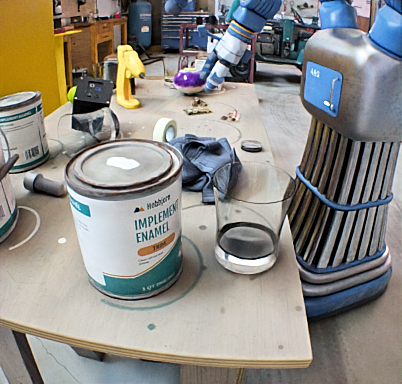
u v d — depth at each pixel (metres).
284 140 2.648
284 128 2.895
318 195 1.037
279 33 4.459
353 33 0.859
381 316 1.137
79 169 0.279
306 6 6.238
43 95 1.456
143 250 0.285
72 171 0.285
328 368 0.963
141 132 0.691
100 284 0.312
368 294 1.140
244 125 0.742
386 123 0.806
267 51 4.581
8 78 1.123
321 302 1.065
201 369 0.464
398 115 0.803
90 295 0.315
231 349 0.269
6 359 0.547
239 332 0.285
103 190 0.258
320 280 1.056
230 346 0.271
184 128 0.714
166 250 0.303
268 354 0.263
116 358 0.999
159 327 0.287
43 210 0.438
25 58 1.230
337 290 1.078
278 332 0.284
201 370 0.465
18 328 0.278
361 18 6.182
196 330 0.286
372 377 0.905
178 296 0.321
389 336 1.047
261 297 0.322
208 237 0.403
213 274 0.349
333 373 0.943
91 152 0.309
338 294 1.085
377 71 0.725
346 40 0.792
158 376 0.952
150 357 0.271
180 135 0.679
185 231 0.411
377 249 1.112
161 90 1.004
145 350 0.266
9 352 0.535
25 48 1.214
